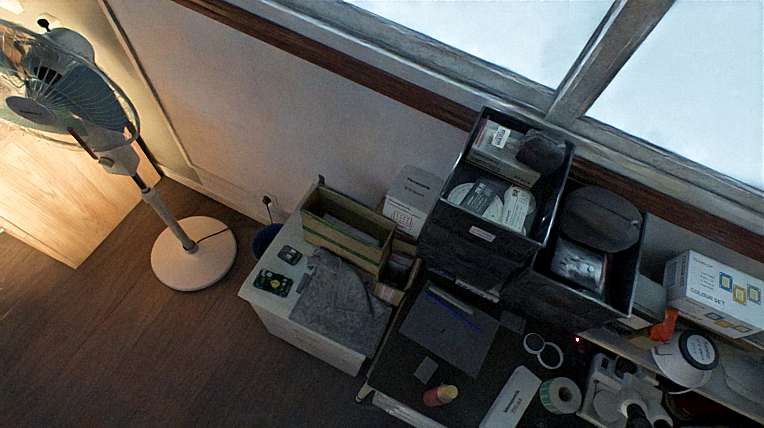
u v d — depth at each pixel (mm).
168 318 1807
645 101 737
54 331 1727
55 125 959
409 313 1185
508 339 1186
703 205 833
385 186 1301
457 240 800
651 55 670
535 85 839
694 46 633
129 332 1761
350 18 901
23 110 909
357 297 1258
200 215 2051
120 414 1619
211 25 1043
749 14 572
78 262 1820
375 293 1255
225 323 1827
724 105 683
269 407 1695
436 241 849
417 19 842
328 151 1281
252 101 1241
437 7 802
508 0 732
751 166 748
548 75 815
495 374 1135
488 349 1165
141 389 1668
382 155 1173
